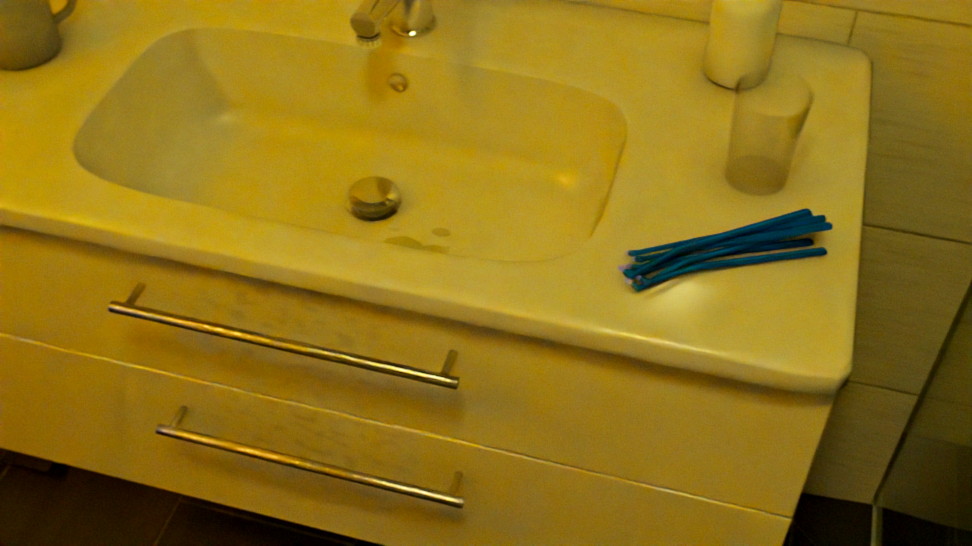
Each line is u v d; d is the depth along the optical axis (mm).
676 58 1183
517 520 1194
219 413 1205
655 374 958
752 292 945
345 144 1274
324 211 1209
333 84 1245
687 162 1063
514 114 1203
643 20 1233
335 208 1212
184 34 1227
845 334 912
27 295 1143
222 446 1176
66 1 1256
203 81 1267
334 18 1234
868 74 1163
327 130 1280
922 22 1167
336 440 1179
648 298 939
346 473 1150
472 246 1169
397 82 1217
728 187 1038
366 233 1185
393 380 1072
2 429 1376
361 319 1017
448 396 1066
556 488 1128
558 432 1058
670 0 1230
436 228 1187
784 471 1005
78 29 1217
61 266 1089
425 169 1250
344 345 1053
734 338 909
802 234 978
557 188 1219
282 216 1202
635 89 1144
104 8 1246
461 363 1023
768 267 965
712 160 1066
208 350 1123
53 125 1100
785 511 1049
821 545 1729
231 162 1258
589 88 1149
